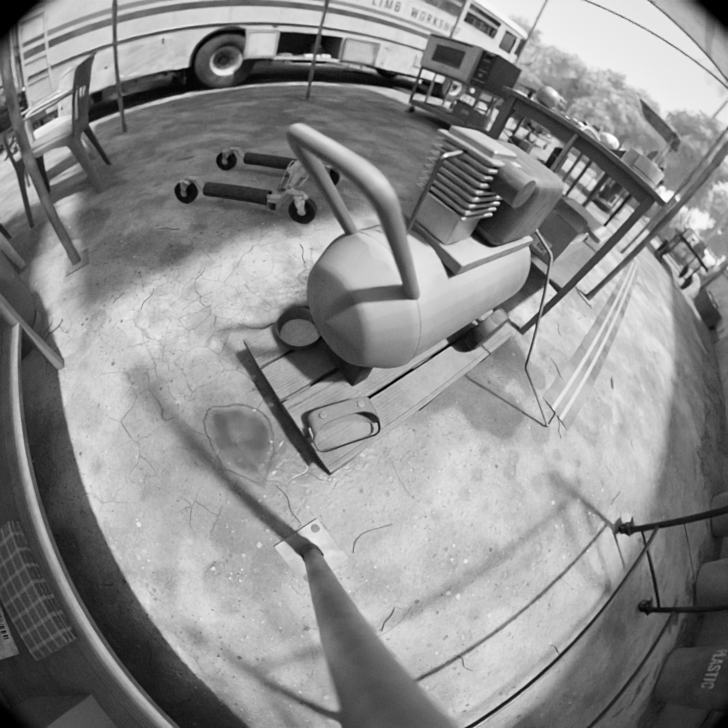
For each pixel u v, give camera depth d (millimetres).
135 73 1420
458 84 4192
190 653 413
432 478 787
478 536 732
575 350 1230
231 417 730
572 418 1019
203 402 731
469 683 499
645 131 6969
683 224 4755
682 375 1640
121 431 626
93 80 1110
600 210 3224
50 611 182
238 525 615
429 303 429
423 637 565
